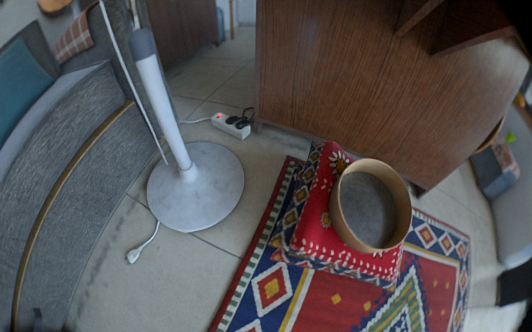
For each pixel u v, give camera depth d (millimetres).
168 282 420
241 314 378
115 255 446
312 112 521
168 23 743
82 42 249
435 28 131
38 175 196
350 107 442
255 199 562
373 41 261
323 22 284
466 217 466
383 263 306
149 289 403
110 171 426
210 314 380
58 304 230
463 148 276
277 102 547
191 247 479
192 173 516
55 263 251
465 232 425
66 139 255
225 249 479
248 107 812
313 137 602
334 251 336
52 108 192
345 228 305
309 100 490
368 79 347
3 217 96
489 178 426
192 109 814
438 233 449
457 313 225
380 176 387
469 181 593
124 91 423
